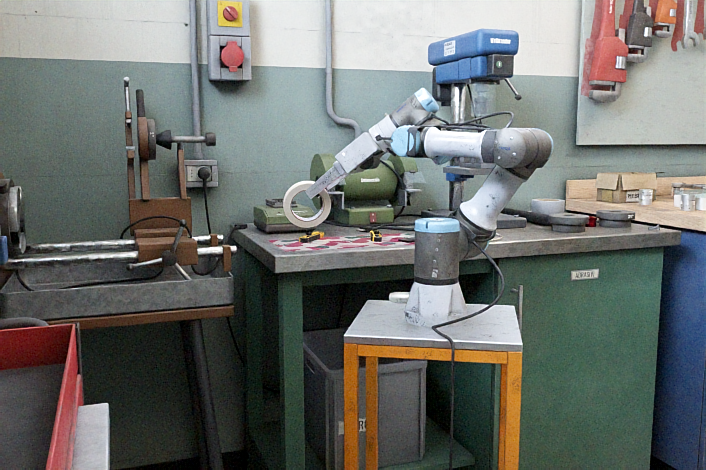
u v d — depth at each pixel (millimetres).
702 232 2004
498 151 1269
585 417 1972
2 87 1884
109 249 1848
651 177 2397
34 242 1963
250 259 2093
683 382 2101
